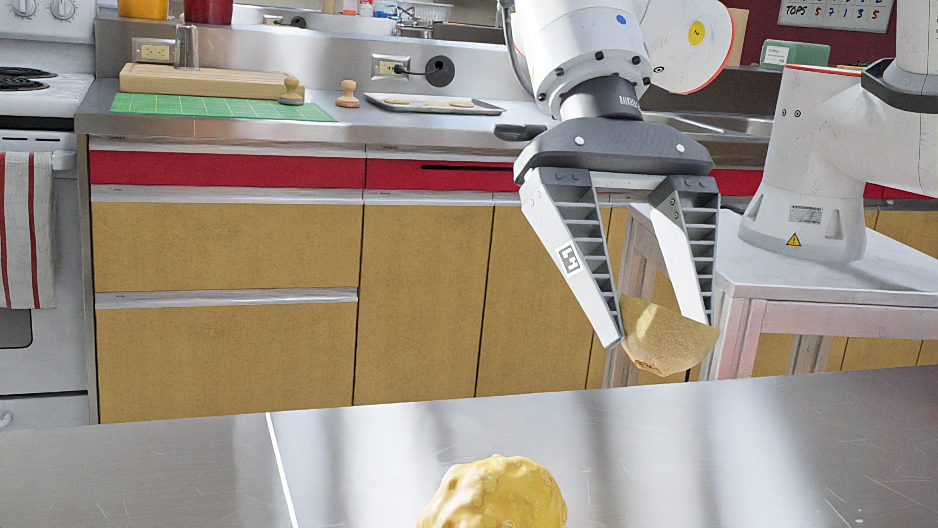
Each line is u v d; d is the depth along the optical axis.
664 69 0.644
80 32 2.182
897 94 0.841
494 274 2.035
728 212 1.182
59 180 1.810
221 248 1.797
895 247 1.071
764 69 3.014
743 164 2.197
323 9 5.072
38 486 0.439
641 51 0.540
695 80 0.664
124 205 1.705
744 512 0.478
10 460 0.459
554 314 2.127
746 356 0.878
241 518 0.429
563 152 0.499
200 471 0.467
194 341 1.840
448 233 1.962
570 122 0.511
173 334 1.820
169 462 0.473
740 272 0.891
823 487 0.513
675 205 0.523
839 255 0.970
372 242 1.906
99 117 1.620
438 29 5.285
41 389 1.933
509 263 2.039
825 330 0.883
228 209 1.777
